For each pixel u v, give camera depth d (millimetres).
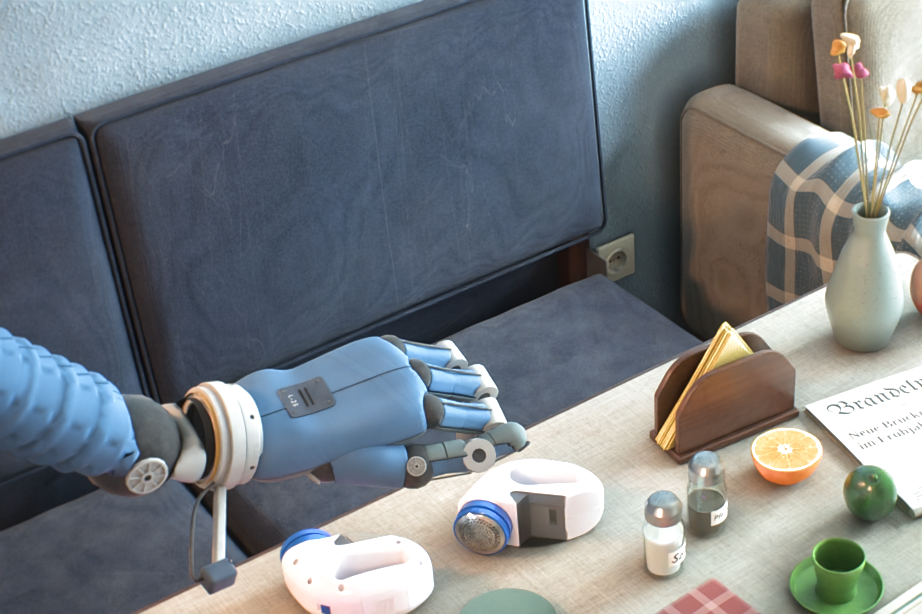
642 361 2417
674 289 3032
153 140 2120
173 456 1304
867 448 1729
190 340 2261
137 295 2205
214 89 2165
